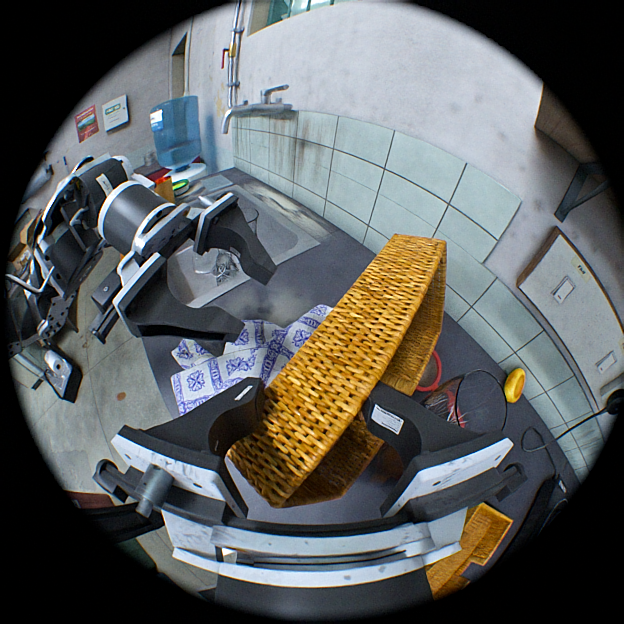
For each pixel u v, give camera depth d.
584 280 0.133
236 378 0.268
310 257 0.487
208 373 0.286
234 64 0.412
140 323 0.092
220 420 0.078
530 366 0.293
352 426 0.211
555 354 0.232
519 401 0.312
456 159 0.252
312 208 0.609
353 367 0.117
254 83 0.439
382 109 0.290
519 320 0.292
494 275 0.309
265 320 0.380
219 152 0.899
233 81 0.486
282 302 0.406
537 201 0.182
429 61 0.151
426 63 0.158
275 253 0.663
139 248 0.102
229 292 0.406
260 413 0.103
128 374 0.964
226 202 0.155
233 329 0.129
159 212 0.112
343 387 0.117
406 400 0.096
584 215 0.112
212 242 0.166
